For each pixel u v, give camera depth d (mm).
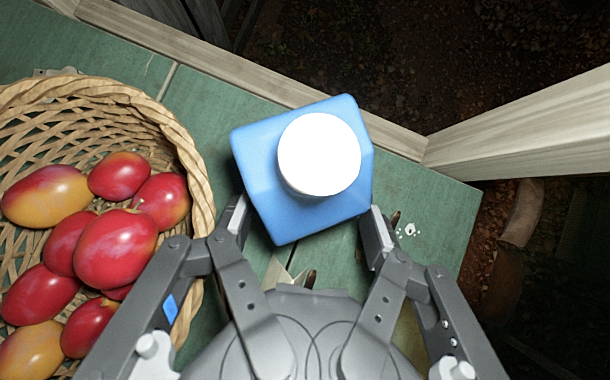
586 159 146
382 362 69
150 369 71
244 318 76
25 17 229
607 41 1329
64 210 183
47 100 217
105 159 191
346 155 77
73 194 185
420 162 288
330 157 77
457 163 227
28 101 145
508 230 1142
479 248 1167
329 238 245
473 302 1152
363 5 1190
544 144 149
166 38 262
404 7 1197
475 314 1146
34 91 142
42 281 178
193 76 242
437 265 112
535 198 1121
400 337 246
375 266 127
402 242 253
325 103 108
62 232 176
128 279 155
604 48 1337
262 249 238
